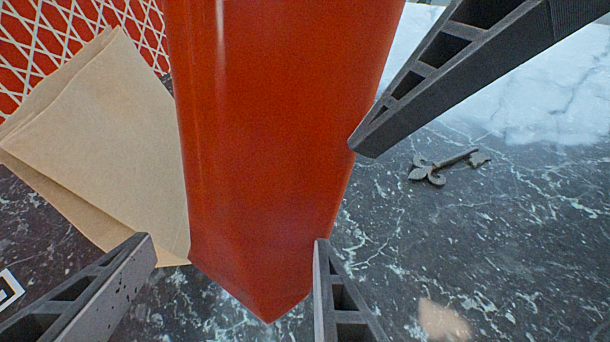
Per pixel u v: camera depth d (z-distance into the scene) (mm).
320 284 78
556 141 405
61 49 459
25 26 414
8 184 420
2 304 298
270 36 76
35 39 429
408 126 88
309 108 90
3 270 324
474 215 332
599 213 323
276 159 101
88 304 69
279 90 85
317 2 72
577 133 413
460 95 81
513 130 427
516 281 279
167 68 625
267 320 156
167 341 263
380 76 85
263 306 151
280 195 111
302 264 140
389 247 311
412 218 334
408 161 398
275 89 85
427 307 268
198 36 80
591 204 332
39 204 389
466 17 76
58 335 62
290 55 80
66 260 327
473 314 261
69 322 65
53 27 440
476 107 471
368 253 308
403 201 352
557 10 62
